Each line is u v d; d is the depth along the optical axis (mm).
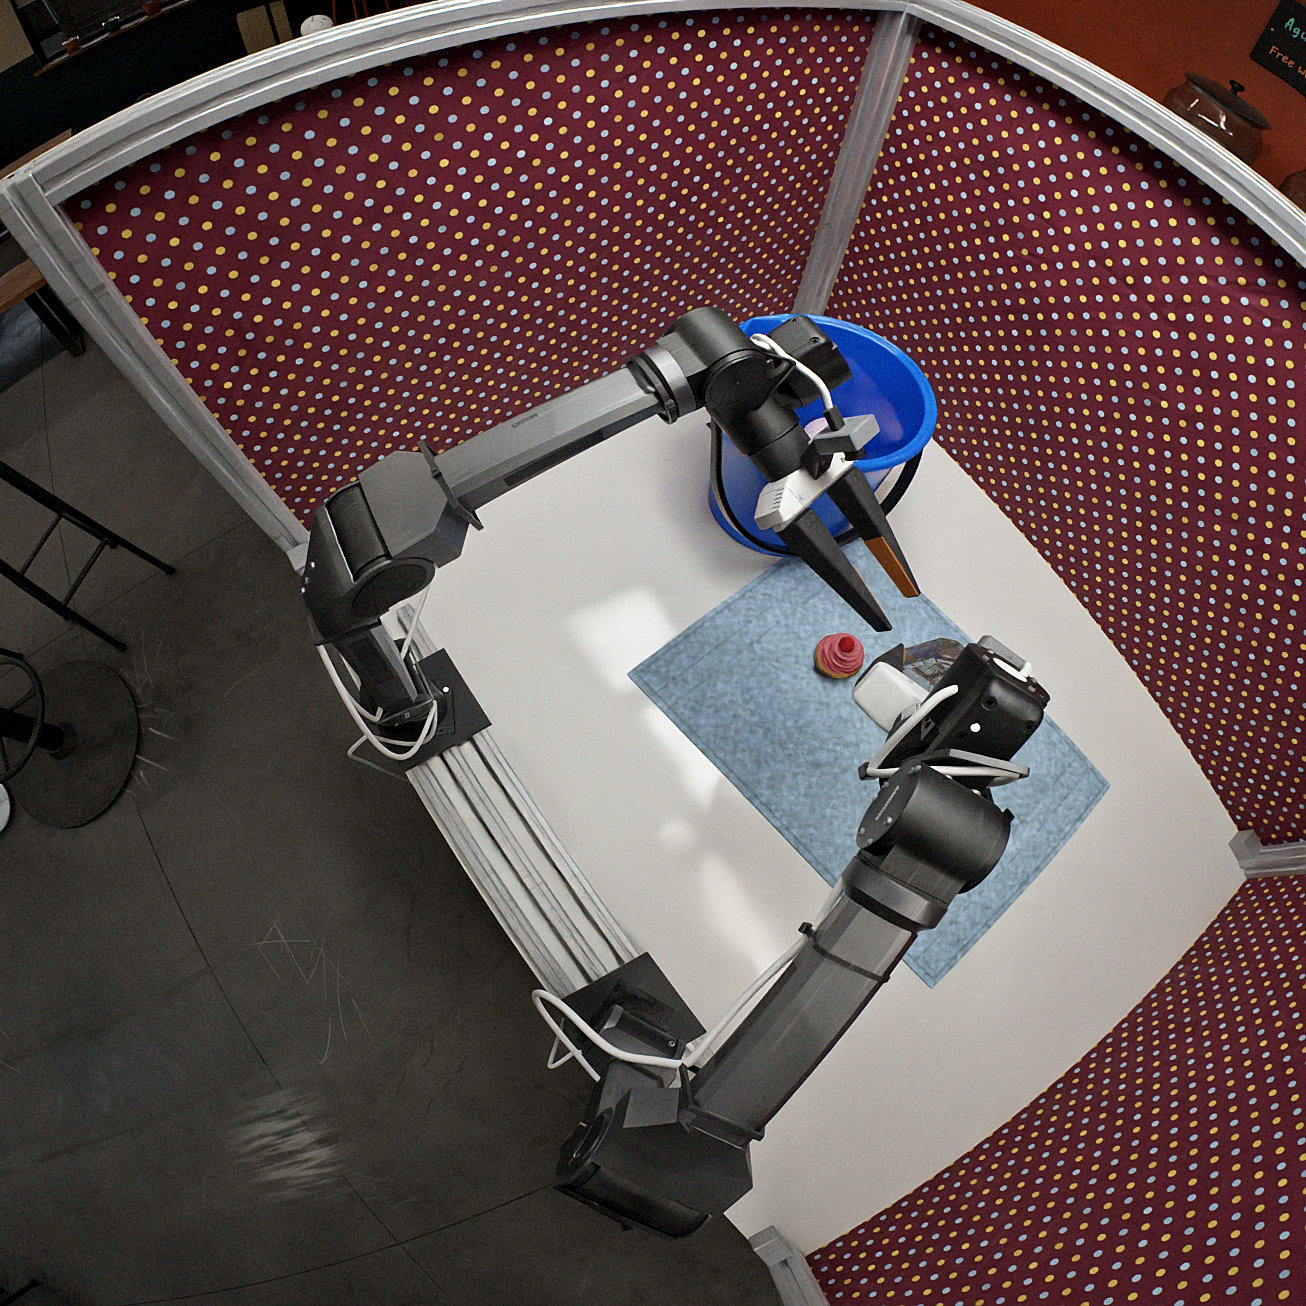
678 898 777
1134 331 601
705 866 791
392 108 441
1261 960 595
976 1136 667
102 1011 1291
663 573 922
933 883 288
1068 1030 715
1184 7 573
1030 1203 494
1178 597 753
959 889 286
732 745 839
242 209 456
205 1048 1288
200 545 1748
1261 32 482
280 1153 1208
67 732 1480
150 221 410
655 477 976
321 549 446
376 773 1549
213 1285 1022
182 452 1864
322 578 453
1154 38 698
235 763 1540
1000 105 531
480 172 556
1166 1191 379
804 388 471
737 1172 278
